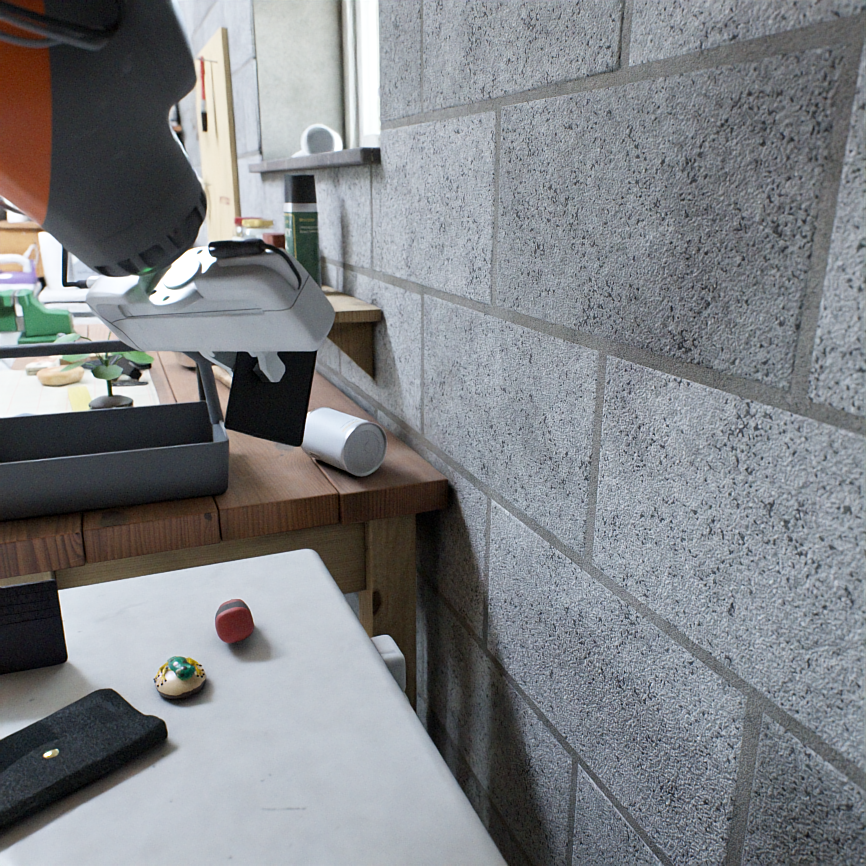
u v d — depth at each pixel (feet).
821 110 1.585
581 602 2.650
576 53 2.328
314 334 1.841
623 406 2.307
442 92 3.216
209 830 1.746
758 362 1.807
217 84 8.044
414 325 3.821
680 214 1.993
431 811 1.798
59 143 1.459
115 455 3.145
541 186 2.592
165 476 3.247
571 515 2.650
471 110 3.011
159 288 1.913
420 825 1.759
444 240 3.370
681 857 2.297
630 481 2.315
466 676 3.695
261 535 3.326
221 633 2.396
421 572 4.135
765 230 1.747
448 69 3.140
